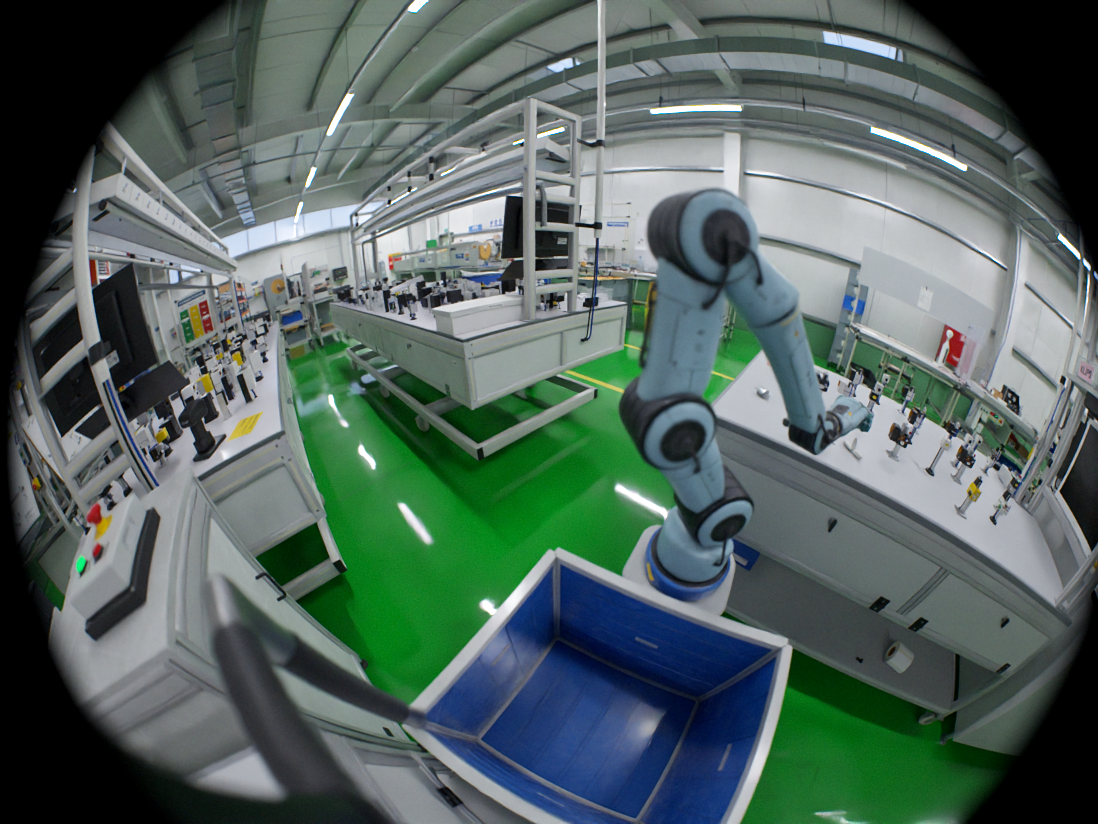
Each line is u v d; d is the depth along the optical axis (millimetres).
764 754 270
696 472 438
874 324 3759
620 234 6467
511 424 2387
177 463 480
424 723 336
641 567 680
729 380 3282
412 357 1681
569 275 1519
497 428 2338
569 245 1461
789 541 735
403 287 2729
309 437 2191
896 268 2207
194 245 662
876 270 2452
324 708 374
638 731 640
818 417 436
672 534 586
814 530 668
